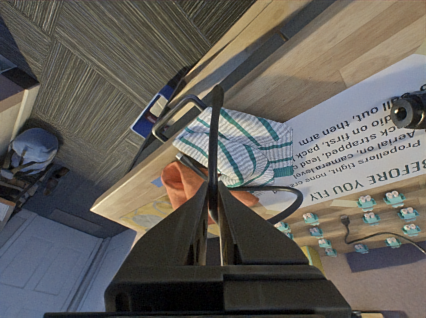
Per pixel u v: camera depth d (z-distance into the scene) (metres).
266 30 0.491
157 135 0.345
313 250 0.402
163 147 0.254
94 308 1.901
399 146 0.200
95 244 2.847
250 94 0.176
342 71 0.154
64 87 1.141
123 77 1.061
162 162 0.255
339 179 0.245
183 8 0.816
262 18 0.475
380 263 0.370
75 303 2.256
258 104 0.182
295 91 0.170
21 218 2.385
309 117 0.186
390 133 0.190
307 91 0.169
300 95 0.172
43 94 1.190
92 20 0.880
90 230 2.730
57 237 2.560
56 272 2.399
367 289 0.362
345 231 0.340
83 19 0.881
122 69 1.030
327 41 0.141
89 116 1.279
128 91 1.119
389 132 0.189
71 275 2.488
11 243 2.220
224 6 0.798
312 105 0.177
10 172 1.215
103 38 0.930
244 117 0.179
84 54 0.993
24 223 2.374
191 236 0.064
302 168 0.237
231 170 0.199
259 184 0.257
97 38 0.932
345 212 0.297
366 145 0.203
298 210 0.306
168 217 0.077
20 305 2.068
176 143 0.212
